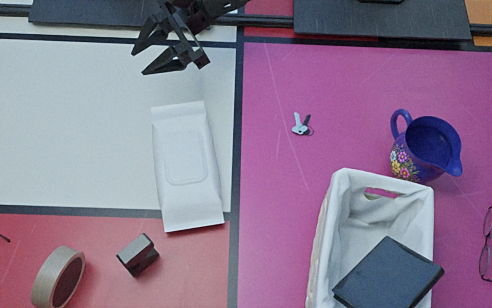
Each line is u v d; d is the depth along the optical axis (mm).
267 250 833
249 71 992
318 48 1024
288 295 802
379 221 807
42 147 901
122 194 867
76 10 1010
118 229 839
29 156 892
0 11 1014
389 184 743
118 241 830
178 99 957
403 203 750
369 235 837
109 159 896
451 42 1044
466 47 1039
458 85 996
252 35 1032
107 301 787
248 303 794
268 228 850
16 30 1015
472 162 921
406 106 969
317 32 1008
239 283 807
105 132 919
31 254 815
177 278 807
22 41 1003
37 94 950
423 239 709
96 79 970
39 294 705
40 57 988
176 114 900
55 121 925
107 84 966
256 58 1006
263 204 869
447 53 1030
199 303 791
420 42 1041
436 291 813
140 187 874
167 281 804
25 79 964
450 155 839
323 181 892
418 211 745
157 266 814
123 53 999
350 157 916
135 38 1017
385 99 975
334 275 733
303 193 881
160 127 878
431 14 1041
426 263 668
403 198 754
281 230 849
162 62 814
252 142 922
